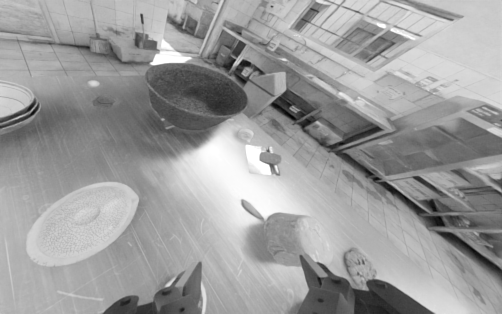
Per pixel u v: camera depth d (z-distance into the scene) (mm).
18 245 199
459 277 1347
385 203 1751
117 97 460
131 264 224
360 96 2126
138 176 317
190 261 251
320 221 410
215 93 616
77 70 1422
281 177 477
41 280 186
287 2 2250
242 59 2594
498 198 1671
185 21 4067
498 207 1691
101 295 195
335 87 2248
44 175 261
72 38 1637
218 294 236
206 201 333
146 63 2016
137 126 409
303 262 101
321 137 2167
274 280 276
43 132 310
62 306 179
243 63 3302
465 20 1465
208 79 588
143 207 281
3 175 241
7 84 281
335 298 58
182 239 268
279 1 2315
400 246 1350
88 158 306
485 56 1457
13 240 200
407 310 56
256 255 294
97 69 1543
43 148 289
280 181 462
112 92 467
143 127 415
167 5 1878
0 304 166
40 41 1524
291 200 425
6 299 170
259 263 286
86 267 206
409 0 1660
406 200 1985
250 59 2452
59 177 266
